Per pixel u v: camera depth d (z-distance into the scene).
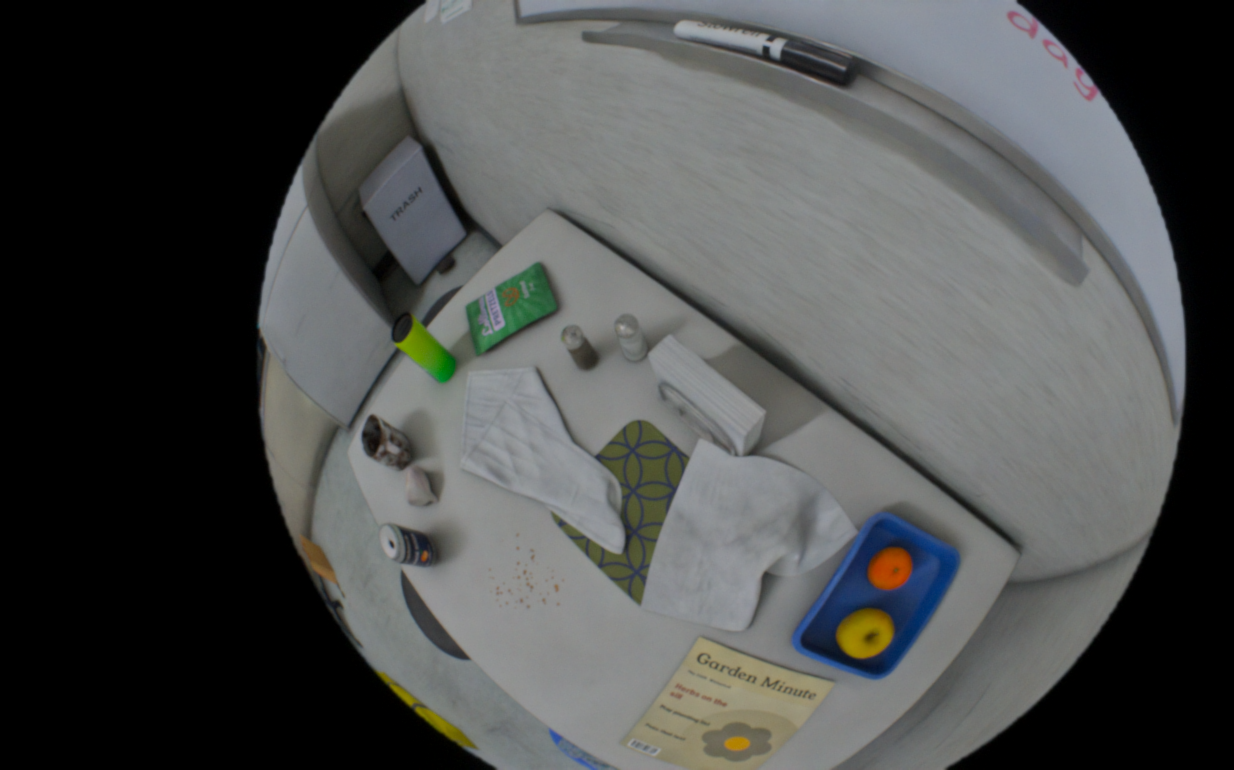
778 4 0.201
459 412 0.616
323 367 1.023
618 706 0.423
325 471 1.214
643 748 0.377
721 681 0.447
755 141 0.358
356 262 1.288
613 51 0.352
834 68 0.195
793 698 0.429
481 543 0.527
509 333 0.654
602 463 0.586
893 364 0.474
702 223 0.527
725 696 0.435
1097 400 0.249
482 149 0.874
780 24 0.219
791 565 0.516
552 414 0.609
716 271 0.598
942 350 0.395
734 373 0.642
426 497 0.527
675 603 0.503
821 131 0.301
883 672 0.410
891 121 0.182
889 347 0.457
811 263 0.446
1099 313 0.204
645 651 0.471
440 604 0.469
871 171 0.300
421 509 0.541
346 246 1.180
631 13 0.270
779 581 0.517
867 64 0.206
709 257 0.581
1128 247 0.131
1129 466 0.223
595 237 0.808
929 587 0.491
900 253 0.346
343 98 0.431
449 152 1.146
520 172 0.815
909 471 0.575
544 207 0.880
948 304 0.346
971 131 0.193
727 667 0.458
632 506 0.561
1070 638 0.232
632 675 0.452
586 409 0.621
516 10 0.314
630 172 0.539
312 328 0.881
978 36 0.124
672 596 0.507
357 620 0.812
